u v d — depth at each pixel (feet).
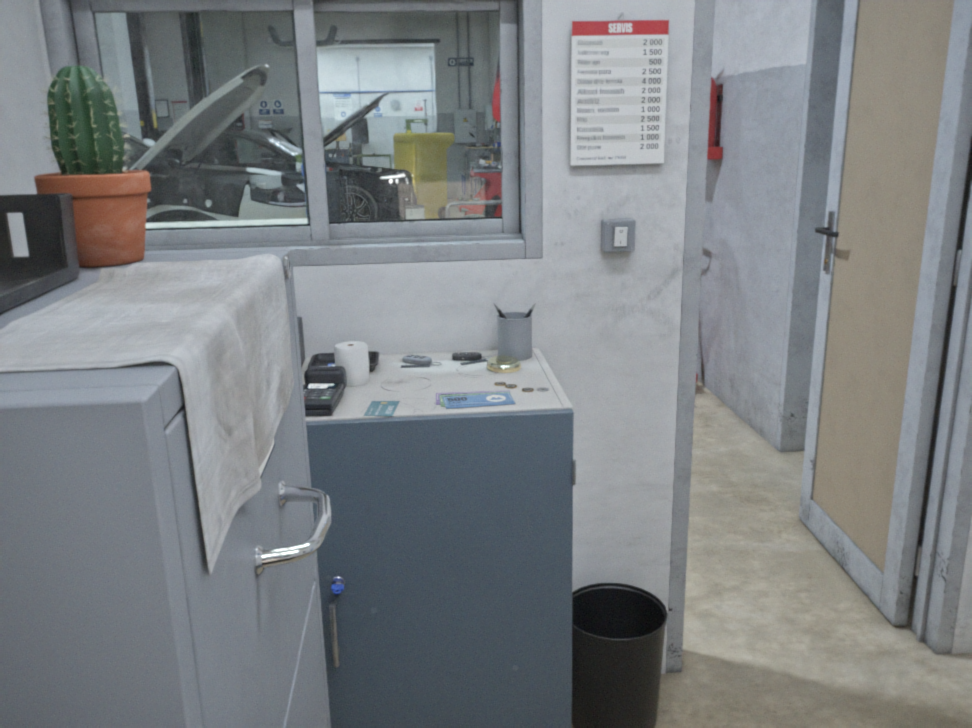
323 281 6.296
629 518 7.053
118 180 2.287
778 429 12.379
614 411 6.781
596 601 7.110
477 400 5.322
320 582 5.293
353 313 6.381
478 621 5.467
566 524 5.332
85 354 1.422
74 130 2.261
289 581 2.362
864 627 8.119
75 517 1.236
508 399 5.329
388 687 5.542
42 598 1.266
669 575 7.234
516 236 6.474
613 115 6.092
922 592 7.780
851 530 8.952
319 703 2.873
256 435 1.917
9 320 1.712
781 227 11.986
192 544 1.406
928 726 6.801
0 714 1.312
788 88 11.588
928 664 7.561
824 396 9.518
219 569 1.580
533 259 6.388
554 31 5.960
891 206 7.936
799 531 10.013
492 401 5.298
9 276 2.152
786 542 9.760
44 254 2.165
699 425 13.529
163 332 1.560
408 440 5.088
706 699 7.156
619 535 7.088
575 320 6.547
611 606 7.132
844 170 8.875
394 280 6.340
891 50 7.866
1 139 5.098
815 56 10.888
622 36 5.950
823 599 8.599
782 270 12.012
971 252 6.889
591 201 6.307
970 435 7.116
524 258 6.384
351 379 5.654
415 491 5.182
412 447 5.102
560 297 6.487
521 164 6.367
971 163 7.885
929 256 7.273
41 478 1.215
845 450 9.035
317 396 5.205
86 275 2.226
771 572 9.125
